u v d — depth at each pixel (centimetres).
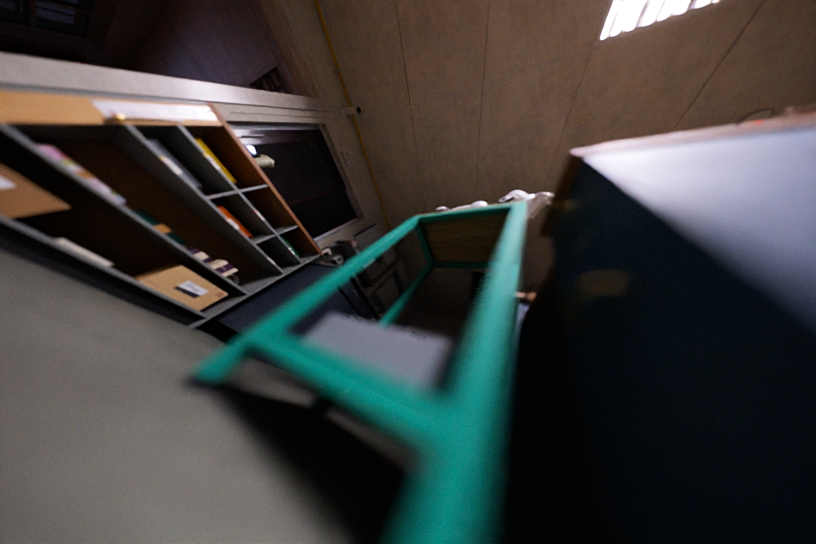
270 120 129.6
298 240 150.1
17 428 12.1
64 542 8.5
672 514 10.9
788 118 49.3
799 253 9.9
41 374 17.5
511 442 53.2
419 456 67.4
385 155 207.1
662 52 103.9
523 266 248.6
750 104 105.4
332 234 199.1
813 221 11.5
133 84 83.2
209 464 17.0
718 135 38.0
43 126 59.6
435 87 150.0
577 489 44.5
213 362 32.3
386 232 281.3
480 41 124.7
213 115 86.9
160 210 97.7
